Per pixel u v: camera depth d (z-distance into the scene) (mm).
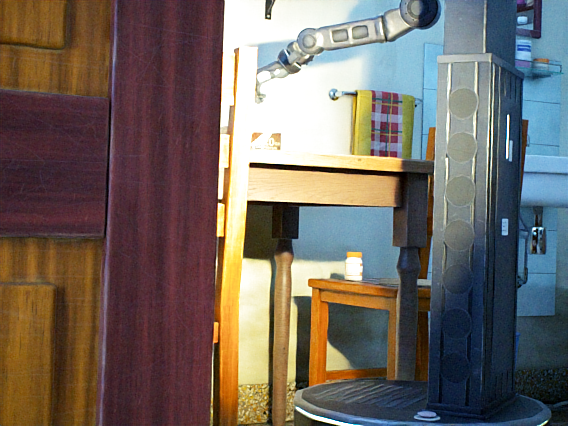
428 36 3356
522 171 2761
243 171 1784
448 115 1952
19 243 776
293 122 3113
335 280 2807
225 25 3003
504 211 2017
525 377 3540
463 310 1920
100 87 806
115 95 800
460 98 1937
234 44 3017
